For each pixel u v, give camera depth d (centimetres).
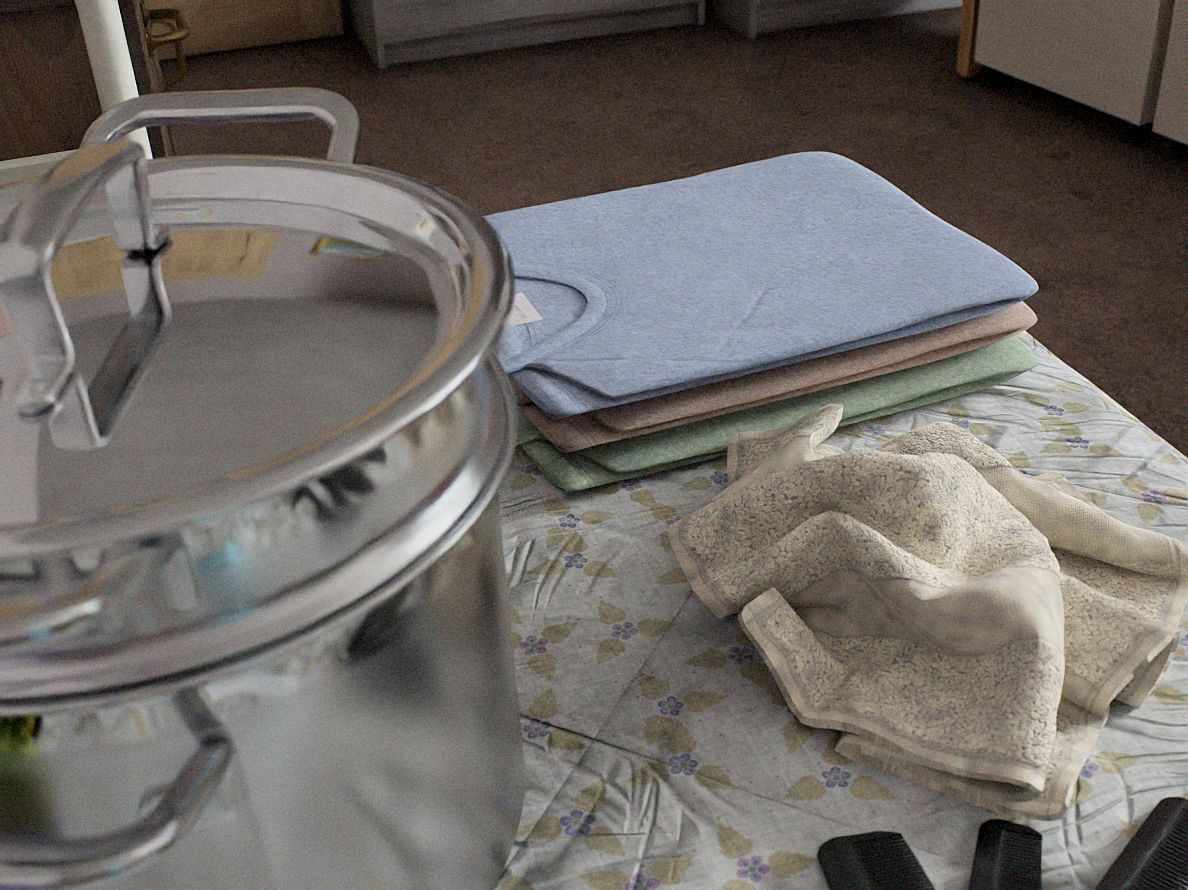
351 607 32.1
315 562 31.7
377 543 32.9
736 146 257.6
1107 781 48.0
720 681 53.1
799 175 81.7
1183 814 46.2
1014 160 246.0
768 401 65.6
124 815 32.6
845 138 258.8
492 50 317.5
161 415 32.1
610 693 52.8
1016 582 49.6
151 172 45.0
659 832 46.9
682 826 47.1
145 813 32.3
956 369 69.2
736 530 54.5
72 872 26.5
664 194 80.8
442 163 256.7
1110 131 256.6
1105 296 199.5
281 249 39.8
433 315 37.1
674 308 68.9
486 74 302.1
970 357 70.1
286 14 325.1
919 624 50.8
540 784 49.0
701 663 54.0
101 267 38.5
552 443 67.0
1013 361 69.7
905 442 58.4
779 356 63.8
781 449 59.0
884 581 50.9
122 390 32.9
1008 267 69.8
